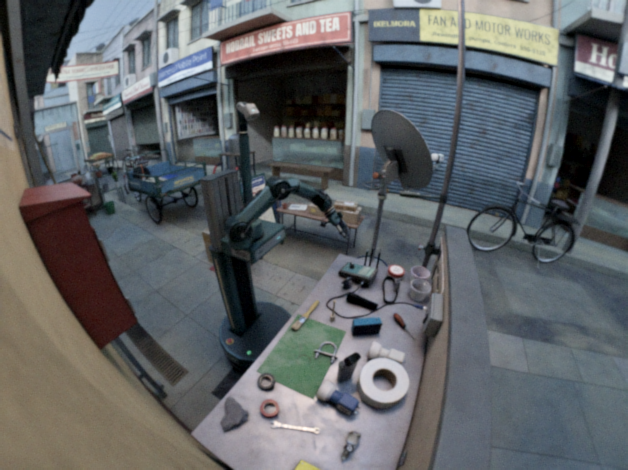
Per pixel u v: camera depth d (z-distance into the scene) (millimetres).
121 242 2865
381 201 1643
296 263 2535
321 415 535
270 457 420
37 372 60
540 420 723
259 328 1443
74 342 183
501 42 2029
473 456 229
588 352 969
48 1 491
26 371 51
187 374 1300
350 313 904
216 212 1015
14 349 51
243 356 1241
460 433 279
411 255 2643
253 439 464
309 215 2586
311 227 3321
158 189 2865
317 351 727
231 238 871
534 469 497
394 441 442
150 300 1908
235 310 1290
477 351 444
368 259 2030
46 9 535
